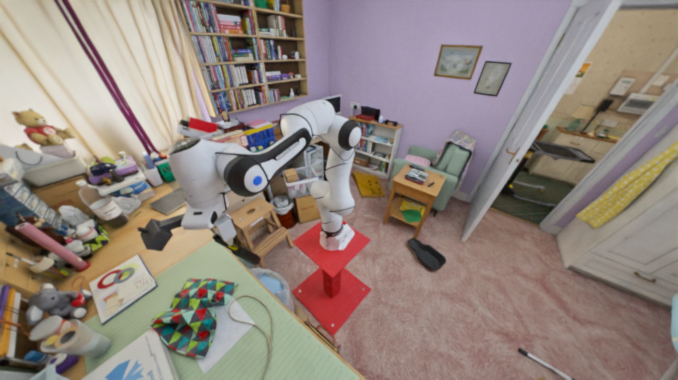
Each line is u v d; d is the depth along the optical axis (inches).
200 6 51.12
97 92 43.23
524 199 97.44
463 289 61.36
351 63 99.74
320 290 61.02
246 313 28.94
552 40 54.75
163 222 15.68
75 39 37.39
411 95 90.17
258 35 67.12
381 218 88.72
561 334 49.71
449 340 49.76
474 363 45.44
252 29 64.76
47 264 29.26
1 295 22.24
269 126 77.05
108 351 23.91
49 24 34.52
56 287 30.63
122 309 28.12
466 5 62.90
